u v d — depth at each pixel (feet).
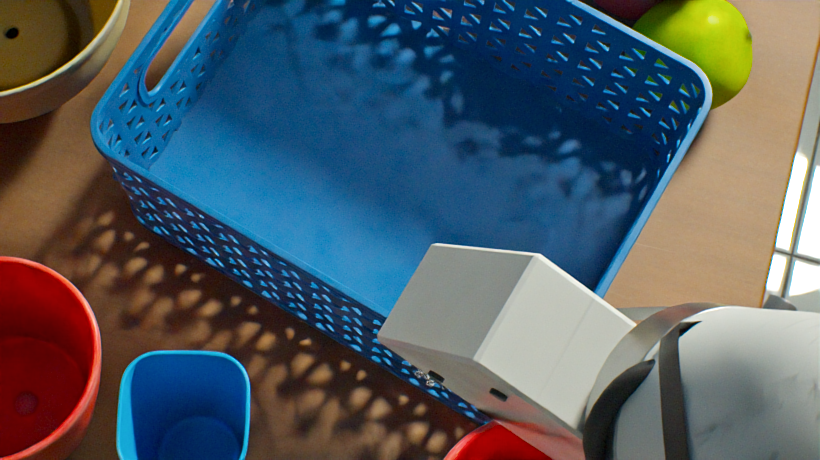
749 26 3.370
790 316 1.500
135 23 3.326
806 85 3.332
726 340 1.518
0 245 3.164
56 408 3.037
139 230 3.183
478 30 3.213
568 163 3.236
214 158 3.215
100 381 3.084
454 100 3.272
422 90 3.277
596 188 3.221
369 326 2.876
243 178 3.203
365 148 3.232
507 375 1.695
